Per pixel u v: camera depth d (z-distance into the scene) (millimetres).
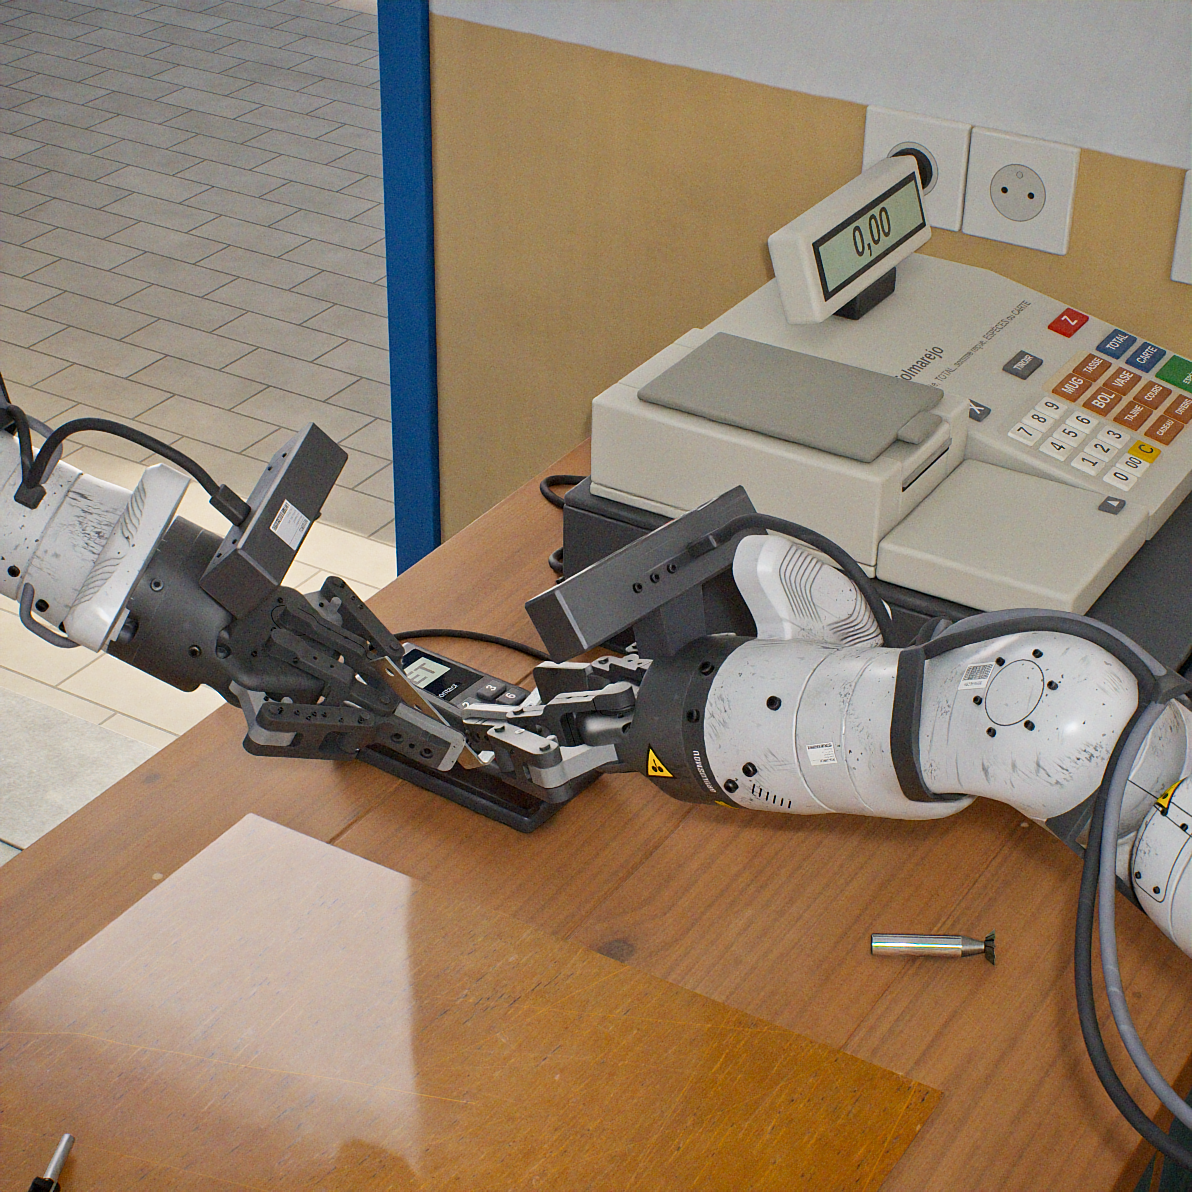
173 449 1066
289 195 4650
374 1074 1170
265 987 1225
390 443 3734
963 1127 1147
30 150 4845
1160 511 1443
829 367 1470
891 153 1775
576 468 1735
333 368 3969
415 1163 1117
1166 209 1689
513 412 2097
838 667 958
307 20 5633
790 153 1832
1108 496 1424
